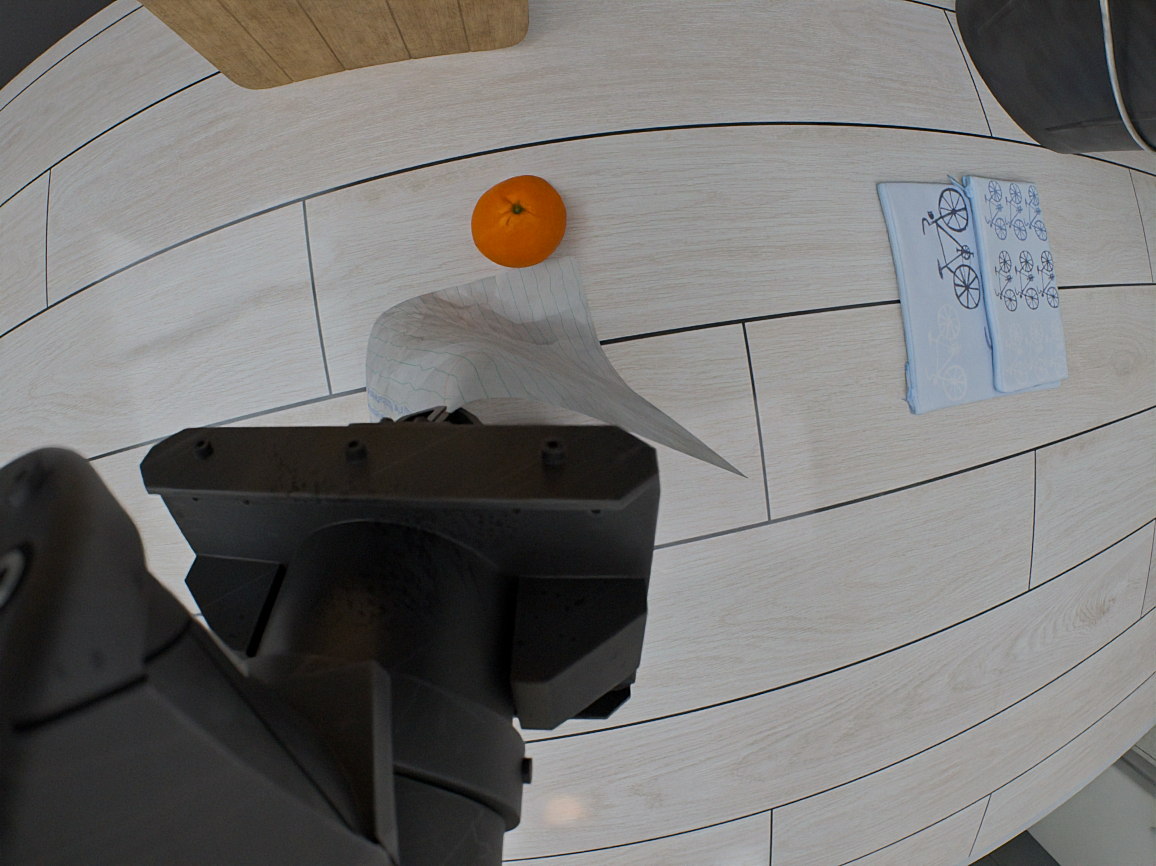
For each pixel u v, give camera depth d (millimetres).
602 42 352
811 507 406
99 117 325
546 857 439
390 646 94
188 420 370
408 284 369
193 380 367
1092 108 265
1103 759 504
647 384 387
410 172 358
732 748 432
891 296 389
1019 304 383
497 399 383
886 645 429
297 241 359
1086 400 414
